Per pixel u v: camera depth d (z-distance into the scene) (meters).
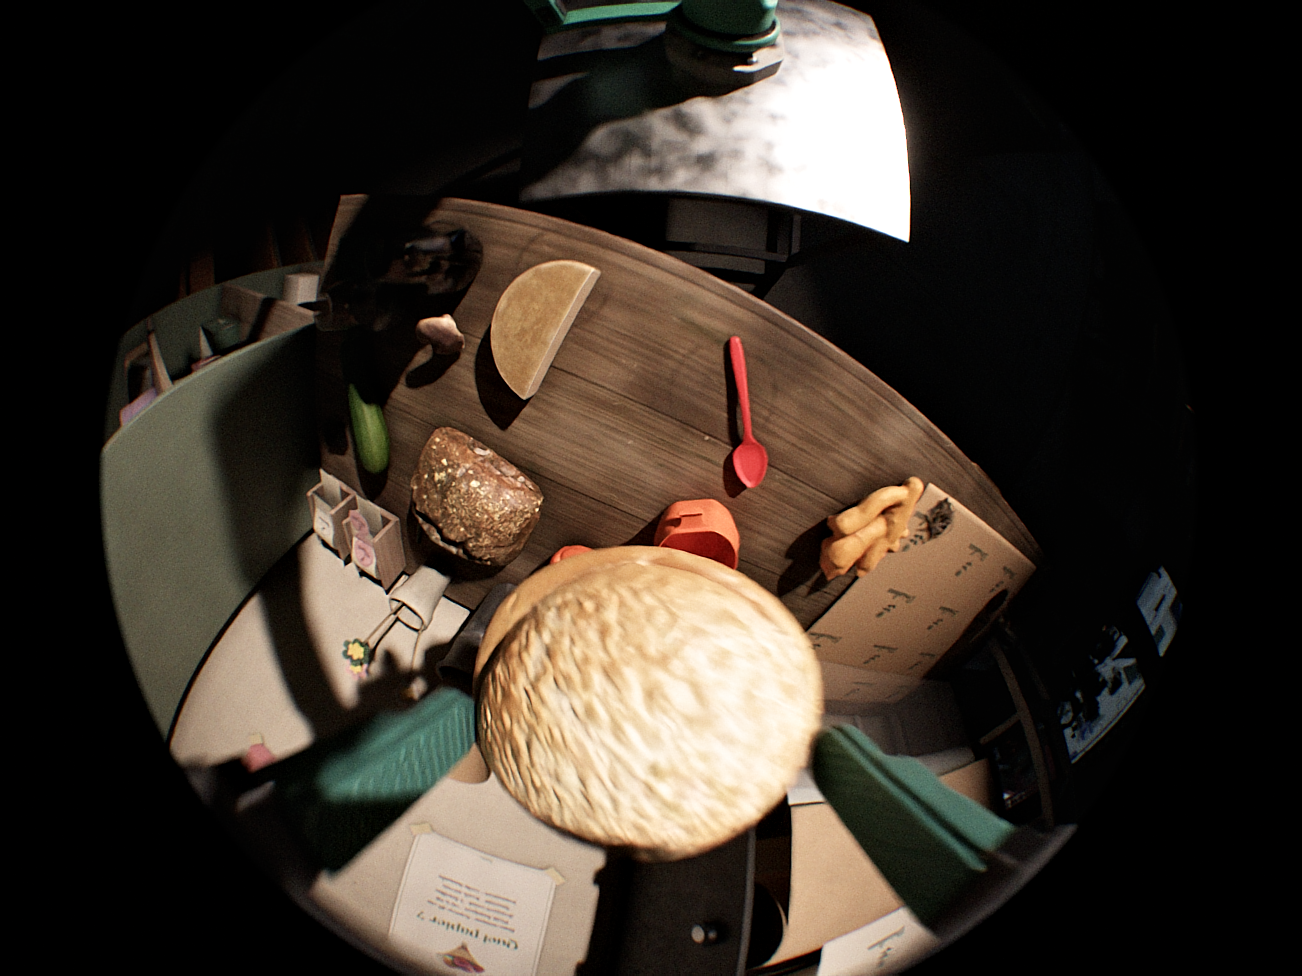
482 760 0.317
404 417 0.370
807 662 0.079
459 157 0.789
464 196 0.886
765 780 0.055
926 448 0.315
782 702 0.064
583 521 0.415
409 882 0.133
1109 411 0.546
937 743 0.643
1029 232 0.531
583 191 0.357
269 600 0.333
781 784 0.059
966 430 1.105
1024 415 0.987
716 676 0.062
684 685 0.061
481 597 0.525
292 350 0.297
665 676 0.061
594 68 0.236
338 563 0.491
